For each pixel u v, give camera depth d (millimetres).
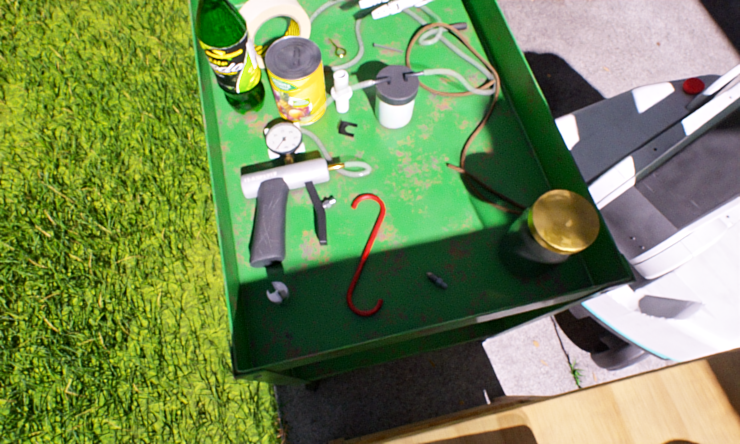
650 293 817
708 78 948
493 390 1062
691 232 721
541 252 578
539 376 1074
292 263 573
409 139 645
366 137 647
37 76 1420
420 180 619
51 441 992
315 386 990
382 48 711
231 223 593
